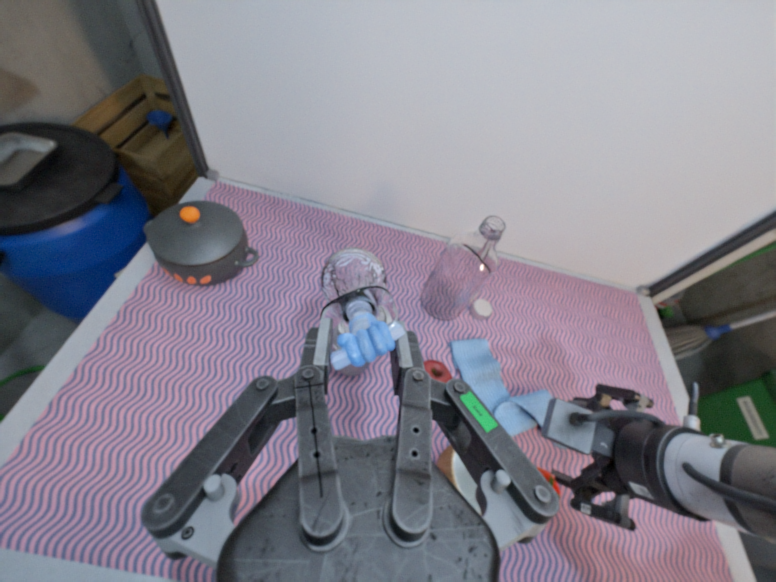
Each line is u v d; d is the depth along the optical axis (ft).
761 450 0.743
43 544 1.180
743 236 1.972
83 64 3.645
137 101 4.510
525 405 1.750
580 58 1.422
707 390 5.179
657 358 2.236
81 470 1.314
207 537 0.311
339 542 0.299
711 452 0.810
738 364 4.994
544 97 1.573
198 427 1.477
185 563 1.227
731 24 1.251
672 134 1.612
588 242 2.281
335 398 1.666
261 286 1.932
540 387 1.935
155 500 0.311
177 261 1.585
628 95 1.506
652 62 1.390
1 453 1.295
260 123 1.946
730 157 1.654
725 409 4.308
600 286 2.516
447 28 1.414
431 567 0.293
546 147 1.774
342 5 1.409
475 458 0.424
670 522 1.660
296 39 1.547
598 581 1.459
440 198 2.182
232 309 1.817
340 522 0.293
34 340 3.662
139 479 1.335
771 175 1.692
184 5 1.507
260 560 0.284
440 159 1.943
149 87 4.302
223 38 1.596
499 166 1.915
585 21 1.318
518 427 1.719
